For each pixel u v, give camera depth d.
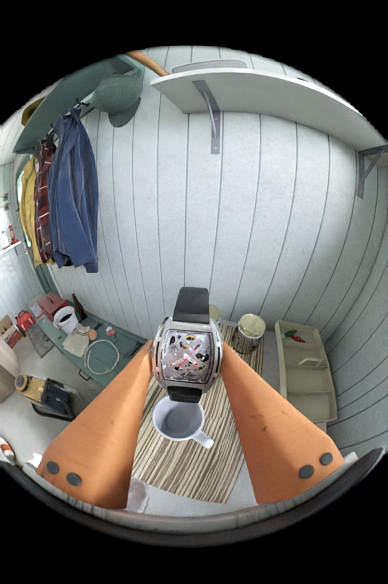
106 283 0.732
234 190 0.312
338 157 0.123
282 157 0.209
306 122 0.097
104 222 0.512
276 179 0.253
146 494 0.097
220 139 0.235
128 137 0.278
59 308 0.843
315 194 0.227
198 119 0.207
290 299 0.419
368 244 0.201
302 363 0.261
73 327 0.833
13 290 1.109
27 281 1.319
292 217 0.292
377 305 0.191
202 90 0.092
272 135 0.179
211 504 0.080
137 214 0.447
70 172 0.318
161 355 0.074
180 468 0.159
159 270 0.552
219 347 0.074
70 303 1.122
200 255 0.459
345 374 0.257
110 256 0.608
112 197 0.435
